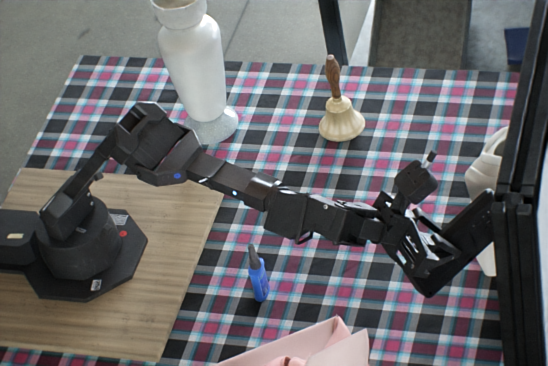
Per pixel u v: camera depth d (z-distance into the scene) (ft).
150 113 6.985
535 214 3.675
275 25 14.086
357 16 13.973
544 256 3.786
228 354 7.460
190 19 8.042
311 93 8.819
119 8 14.714
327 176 8.278
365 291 7.611
